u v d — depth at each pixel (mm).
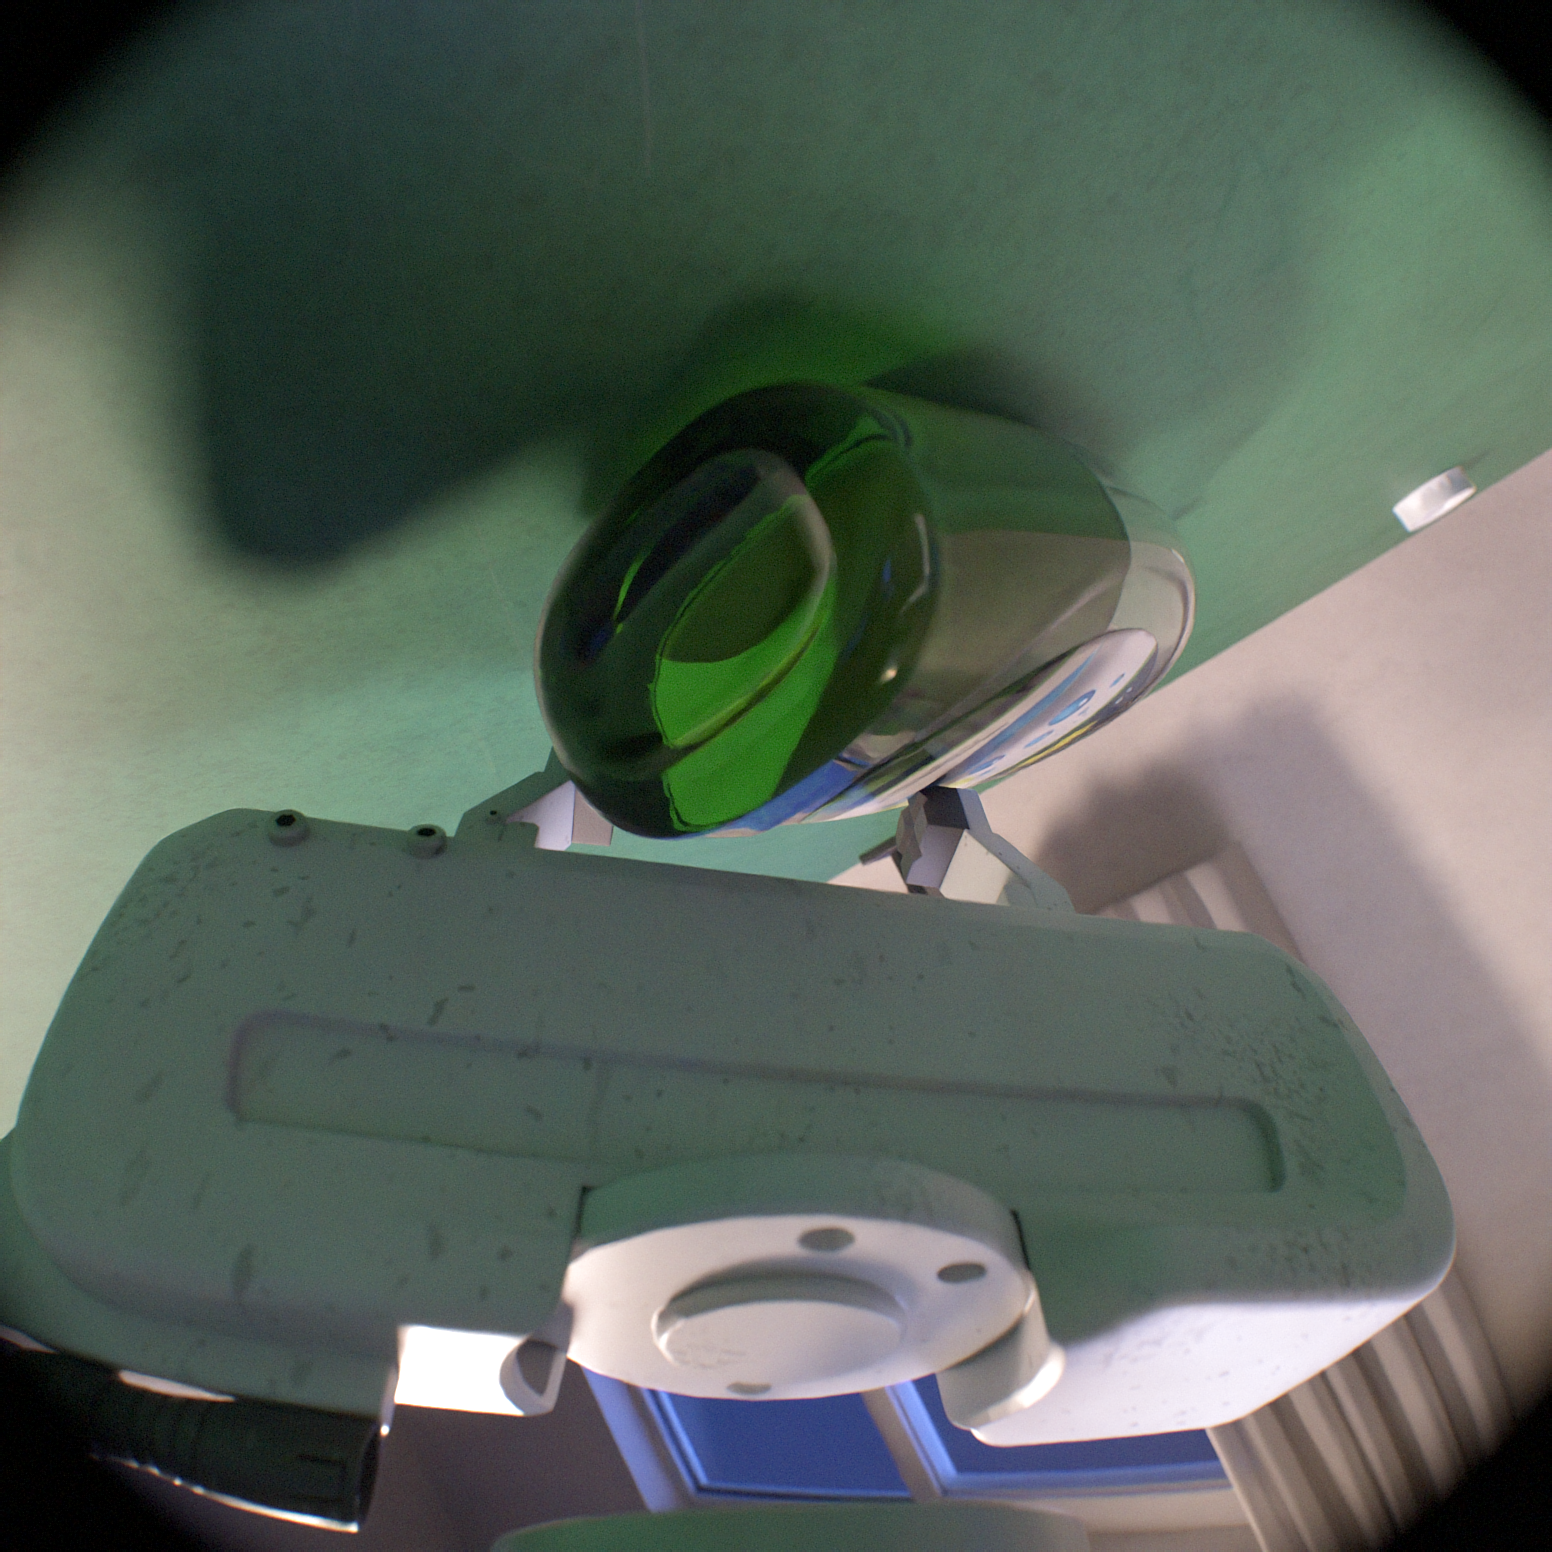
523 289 104
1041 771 1432
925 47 95
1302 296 195
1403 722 1108
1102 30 101
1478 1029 1072
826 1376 108
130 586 115
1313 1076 128
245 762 175
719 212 106
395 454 119
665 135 92
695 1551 61
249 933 112
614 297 111
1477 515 1029
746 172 102
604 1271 92
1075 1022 130
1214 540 374
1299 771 1195
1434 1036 1107
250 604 132
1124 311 169
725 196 104
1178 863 1310
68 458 92
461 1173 93
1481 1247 1071
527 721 223
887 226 121
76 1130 85
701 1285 95
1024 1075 121
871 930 137
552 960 120
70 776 148
